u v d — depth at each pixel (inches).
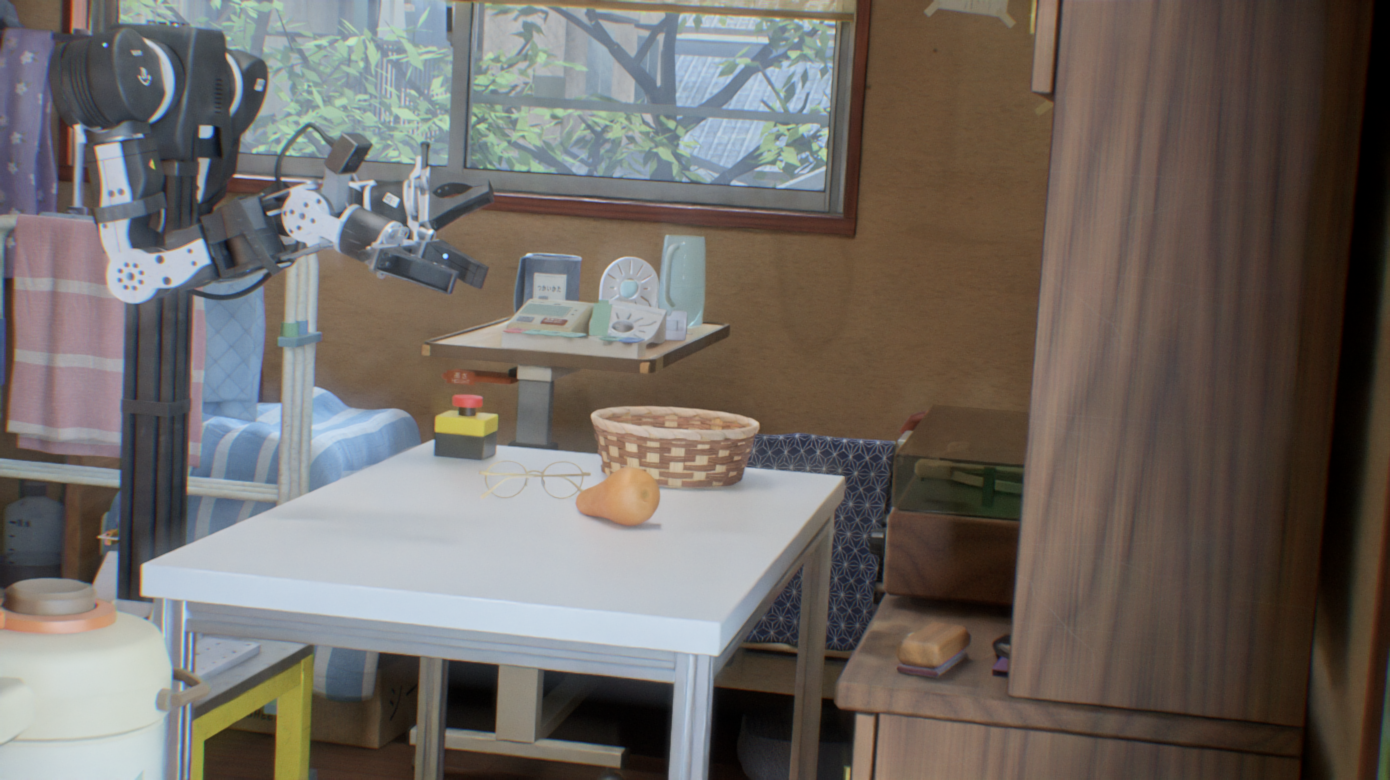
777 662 155.34
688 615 86.00
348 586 87.71
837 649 151.53
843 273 188.53
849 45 188.80
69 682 66.50
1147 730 75.68
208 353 149.26
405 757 163.05
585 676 173.82
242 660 111.85
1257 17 72.74
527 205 192.36
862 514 150.43
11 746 66.45
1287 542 74.36
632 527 103.52
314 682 160.93
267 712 147.36
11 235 187.00
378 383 197.40
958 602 91.65
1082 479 75.42
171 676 70.52
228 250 102.13
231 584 88.61
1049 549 75.89
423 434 197.12
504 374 156.48
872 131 186.78
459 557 94.35
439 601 87.05
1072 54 73.98
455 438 120.39
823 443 150.53
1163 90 73.55
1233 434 74.32
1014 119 184.46
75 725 66.61
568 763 163.99
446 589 88.02
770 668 155.48
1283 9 72.56
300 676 115.54
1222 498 74.61
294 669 114.66
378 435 176.93
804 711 122.77
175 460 109.41
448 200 113.58
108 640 68.02
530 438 153.05
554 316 159.93
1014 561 88.61
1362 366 77.72
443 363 196.06
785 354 190.21
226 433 166.79
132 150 100.89
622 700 182.42
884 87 186.20
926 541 89.19
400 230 99.54
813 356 189.77
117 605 109.59
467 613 86.89
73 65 100.20
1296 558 74.36
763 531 104.50
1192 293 74.08
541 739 156.37
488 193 113.56
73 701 66.49
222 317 149.02
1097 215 74.39
